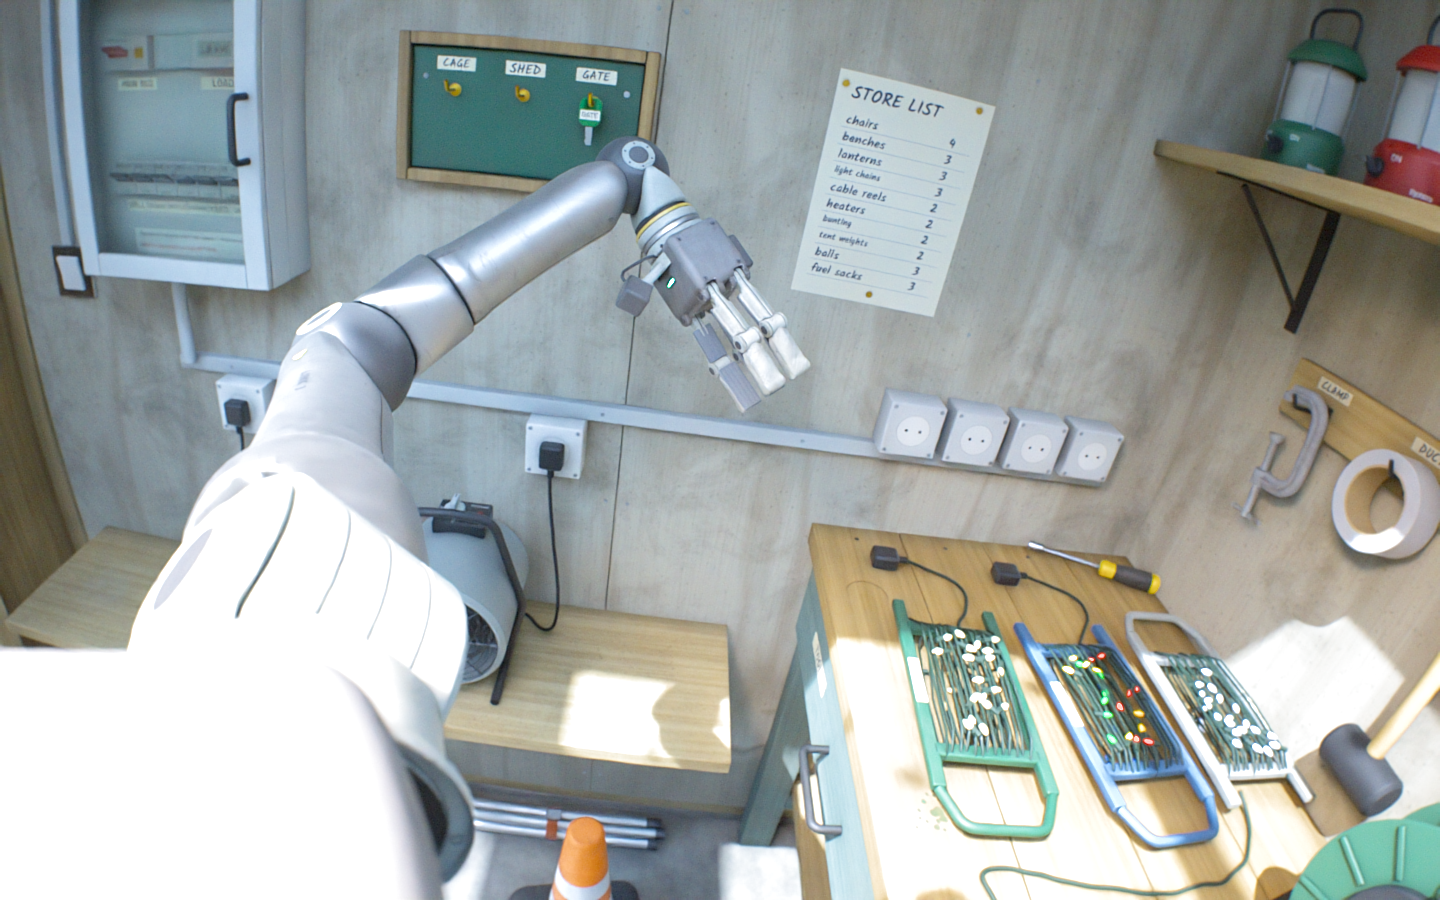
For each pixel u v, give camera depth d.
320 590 0.210
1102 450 1.014
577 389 1.038
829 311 0.976
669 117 0.860
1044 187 0.886
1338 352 0.754
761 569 1.186
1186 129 0.837
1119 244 0.917
